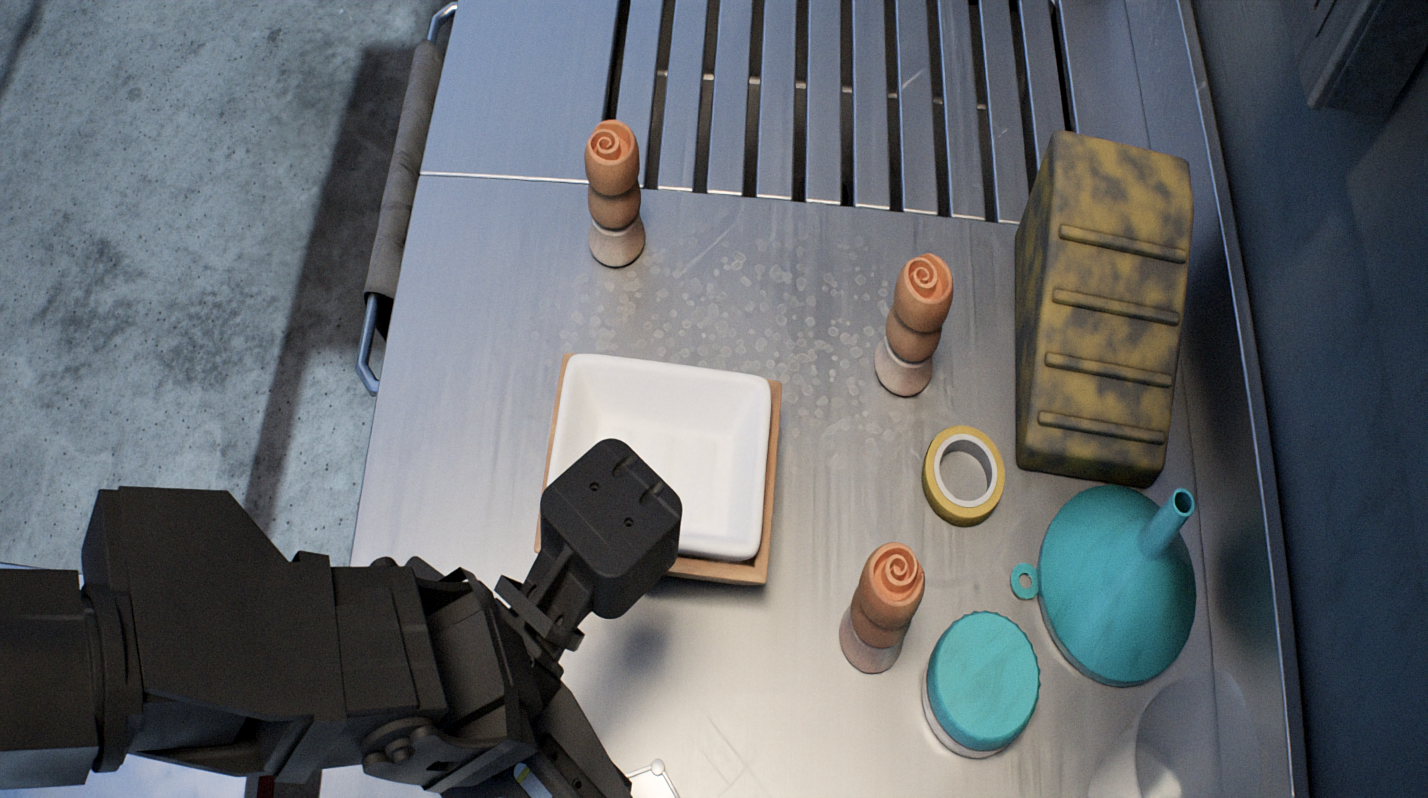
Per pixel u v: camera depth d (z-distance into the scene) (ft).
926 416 2.156
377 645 1.106
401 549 1.975
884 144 2.403
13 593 0.854
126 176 5.575
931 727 1.918
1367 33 1.401
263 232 5.491
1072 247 2.022
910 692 1.951
